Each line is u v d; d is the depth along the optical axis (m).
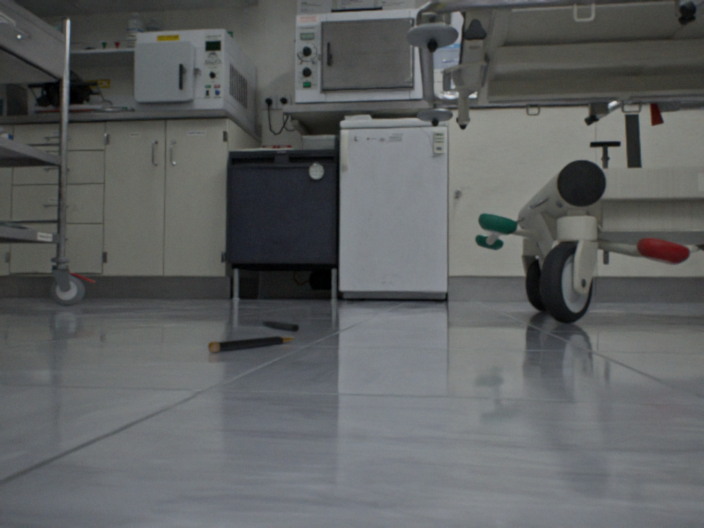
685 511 0.190
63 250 2.012
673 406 0.359
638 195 1.225
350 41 3.119
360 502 0.197
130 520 0.180
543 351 0.664
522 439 0.279
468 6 1.195
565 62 1.367
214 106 3.152
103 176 3.194
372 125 2.919
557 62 1.368
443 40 1.243
